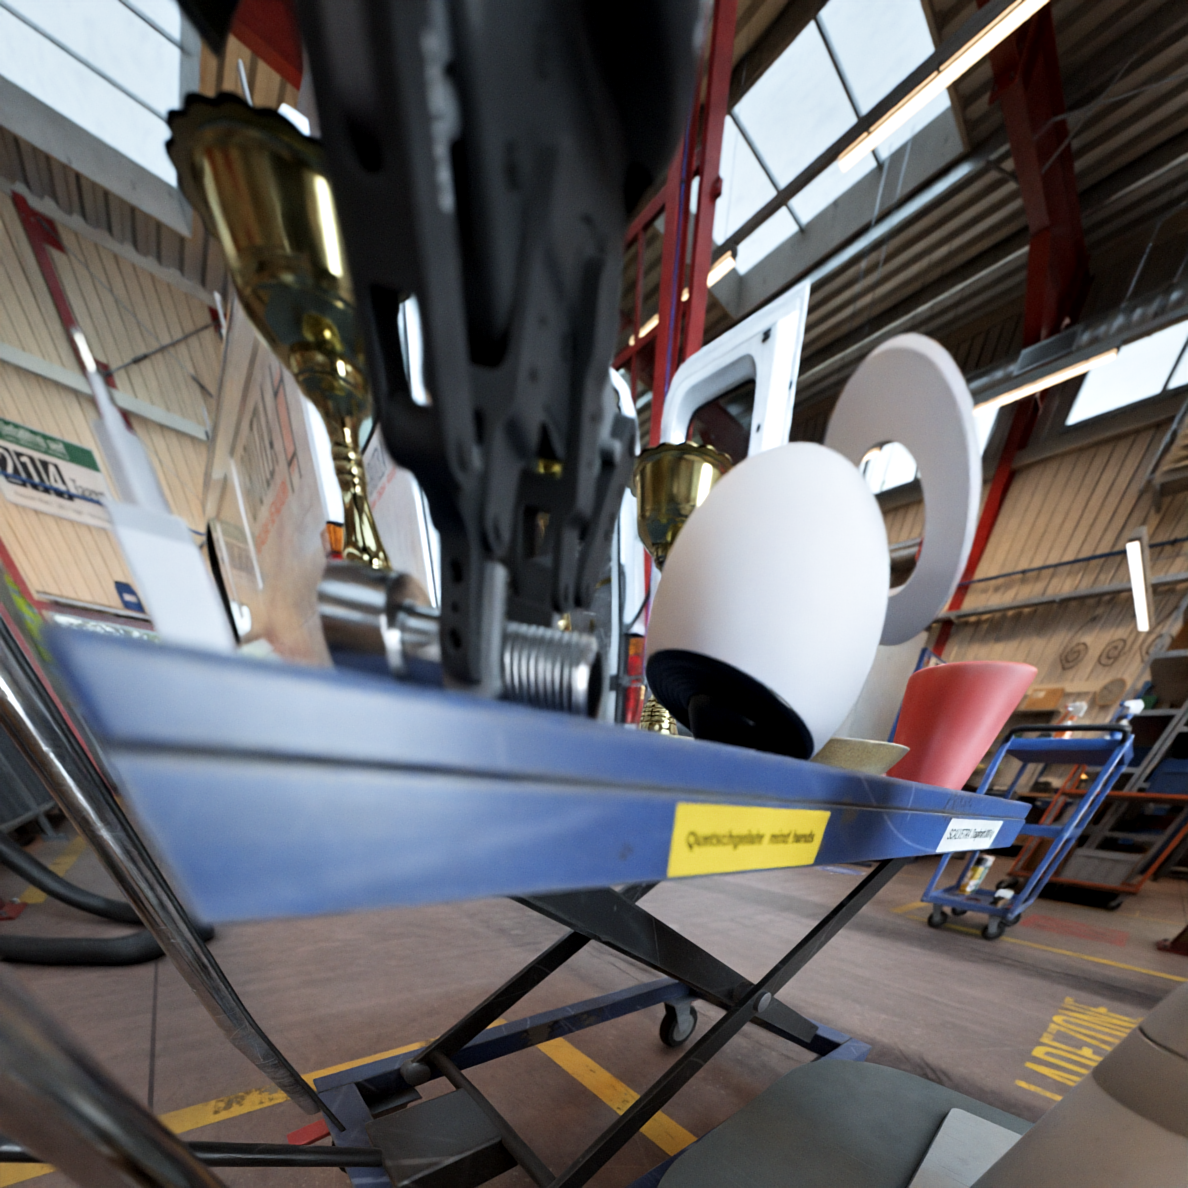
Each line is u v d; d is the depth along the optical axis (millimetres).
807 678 196
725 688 212
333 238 173
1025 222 4717
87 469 6279
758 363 1791
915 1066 1093
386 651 156
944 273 5270
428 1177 424
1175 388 4930
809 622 182
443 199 86
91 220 5437
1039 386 4820
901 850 316
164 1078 841
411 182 82
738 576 178
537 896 255
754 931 2061
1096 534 5659
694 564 186
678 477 295
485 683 154
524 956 1551
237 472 2504
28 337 5625
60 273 5543
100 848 328
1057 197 4321
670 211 2716
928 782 426
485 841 118
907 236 4917
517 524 154
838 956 1824
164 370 6290
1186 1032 184
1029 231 4755
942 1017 1365
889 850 302
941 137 4281
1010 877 3624
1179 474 4764
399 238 87
